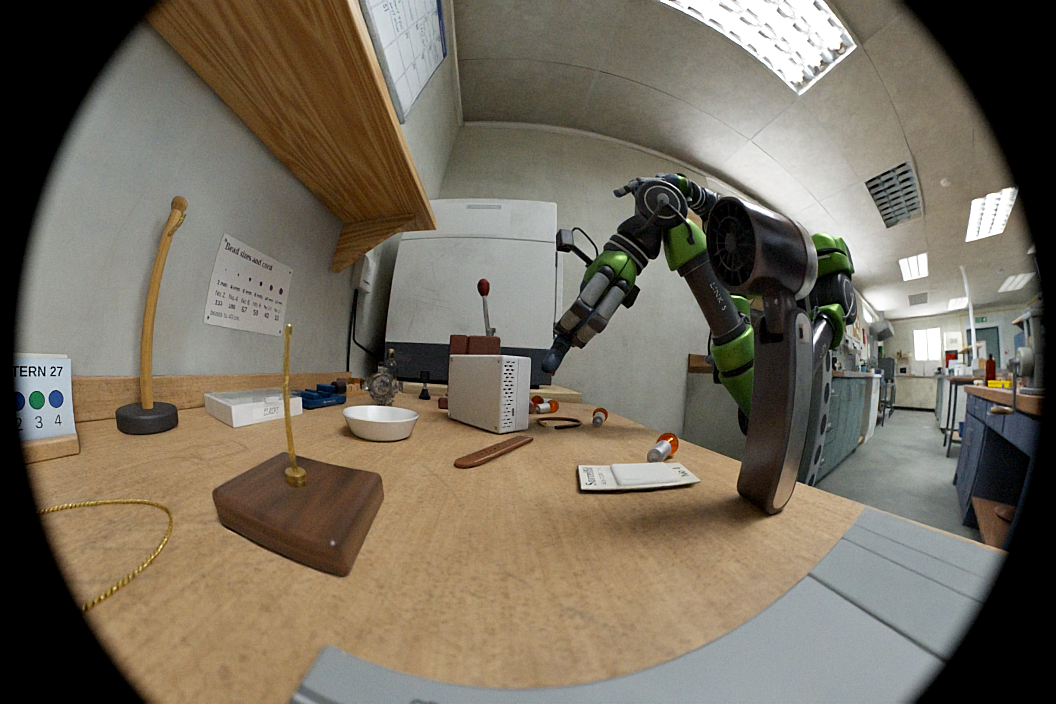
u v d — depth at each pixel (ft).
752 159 3.694
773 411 0.326
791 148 2.503
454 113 3.755
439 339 2.402
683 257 0.957
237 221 0.570
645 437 1.021
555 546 0.334
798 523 0.214
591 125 4.518
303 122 0.529
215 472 0.207
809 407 0.277
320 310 1.615
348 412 0.814
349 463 0.530
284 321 1.182
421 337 2.386
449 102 3.227
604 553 0.307
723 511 0.356
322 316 1.654
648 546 0.308
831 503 0.205
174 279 0.270
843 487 2.501
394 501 0.412
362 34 0.238
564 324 1.026
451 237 2.436
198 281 0.415
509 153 4.535
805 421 0.276
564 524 0.402
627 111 3.789
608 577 0.250
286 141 0.584
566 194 4.609
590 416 1.548
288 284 1.163
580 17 1.481
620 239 1.046
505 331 2.459
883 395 5.672
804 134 1.847
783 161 3.078
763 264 0.289
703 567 0.222
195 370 0.446
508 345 2.458
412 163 1.198
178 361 0.339
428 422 1.137
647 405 4.633
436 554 0.285
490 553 0.308
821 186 2.875
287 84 0.272
